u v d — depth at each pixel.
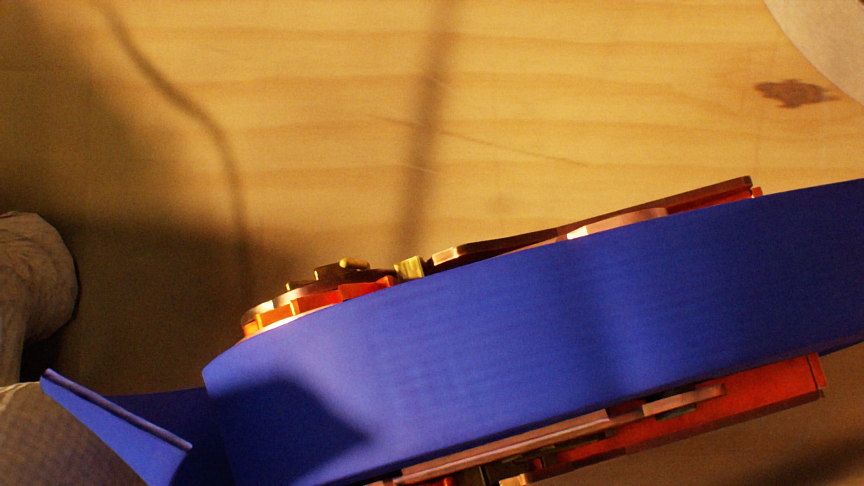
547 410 0.194
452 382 0.196
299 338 0.204
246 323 0.233
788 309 0.205
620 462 0.261
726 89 0.277
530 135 0.274
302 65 0.276
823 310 0.209
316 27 0.278
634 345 0.197
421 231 0.269
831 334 0.208
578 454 0.239
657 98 0.276
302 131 0.273
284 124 0.274
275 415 0.209
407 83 0.276
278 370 0.207
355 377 0.200
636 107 0.275
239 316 0.266
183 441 0.187
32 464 0.223
